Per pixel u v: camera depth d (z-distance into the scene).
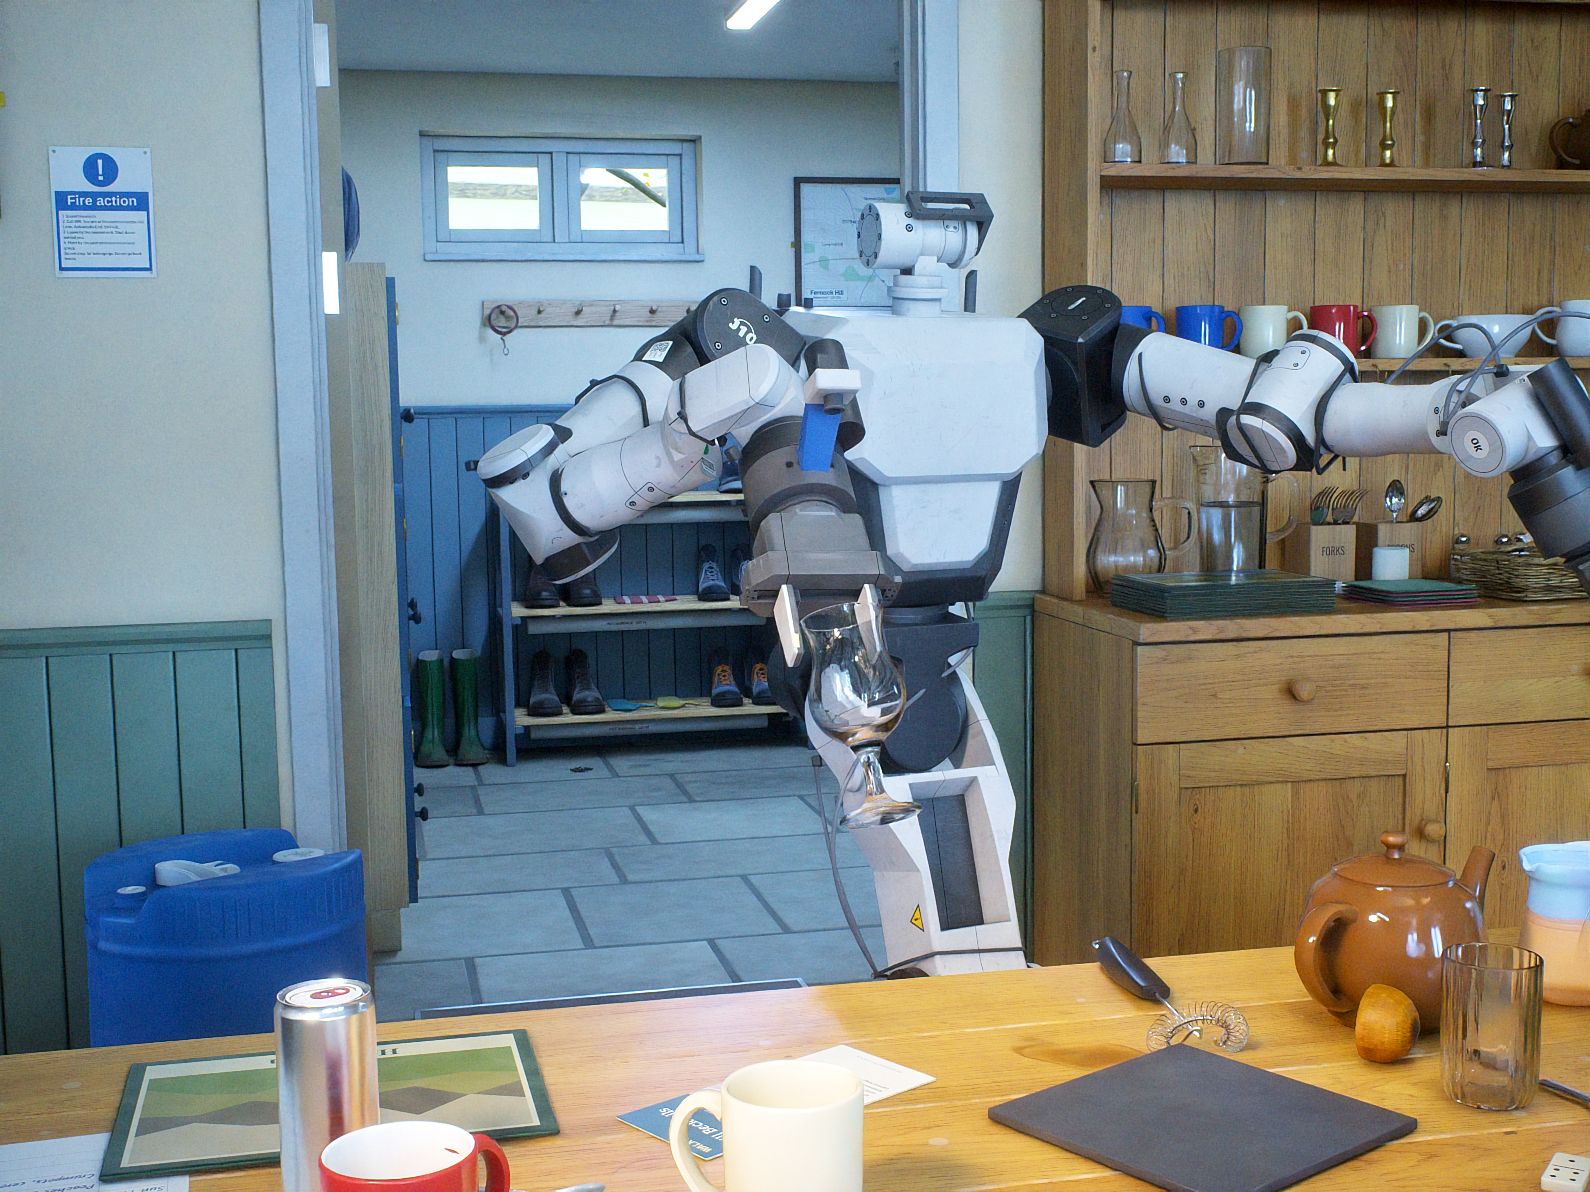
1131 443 3.345
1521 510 1.691
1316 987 1.412
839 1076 1.106
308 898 2.390
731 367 1.575
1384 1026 1.359
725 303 1.860
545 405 6.810
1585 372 3.534
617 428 1.777
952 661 3.341
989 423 1.940
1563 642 3.077
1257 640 2.956
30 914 3.041
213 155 2.992
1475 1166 1.196
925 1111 1.301
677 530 6.980
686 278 6.899
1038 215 3.306
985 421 1.937
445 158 6.814
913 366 1.889
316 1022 1.080
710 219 6.896
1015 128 3.281
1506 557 3.118
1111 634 3.007
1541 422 1.664
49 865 3.040
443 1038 1.449
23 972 3.048
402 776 4.331
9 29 2.907
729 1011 1.520
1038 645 3.334
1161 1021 1.481
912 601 1.997
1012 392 1.944
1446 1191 1.159
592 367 6.855
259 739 3.093
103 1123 1.301
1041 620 3.315
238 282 3.020
